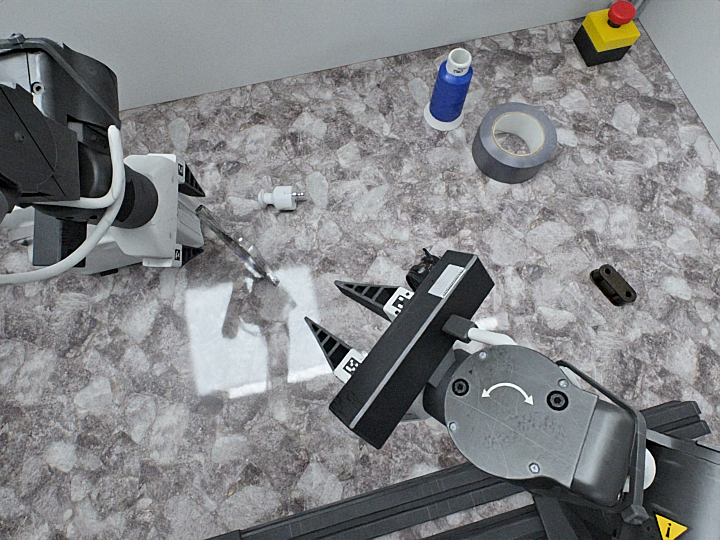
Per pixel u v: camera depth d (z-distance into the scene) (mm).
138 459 504
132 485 495
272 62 653
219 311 563
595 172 638
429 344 221
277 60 652
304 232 601
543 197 623
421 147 649
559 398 162
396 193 623
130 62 589
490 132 602
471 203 619
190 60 611
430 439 514
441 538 466
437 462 506
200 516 485
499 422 169
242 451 508
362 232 602
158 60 597
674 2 666
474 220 610
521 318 564
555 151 649
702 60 645
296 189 624
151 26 547
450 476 465
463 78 570
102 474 498
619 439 149
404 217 611
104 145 279
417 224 607
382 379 209
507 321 562
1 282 227
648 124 667
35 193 233
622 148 652
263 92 680
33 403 523
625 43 669
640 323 563
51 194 230
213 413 521
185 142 648
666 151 651
